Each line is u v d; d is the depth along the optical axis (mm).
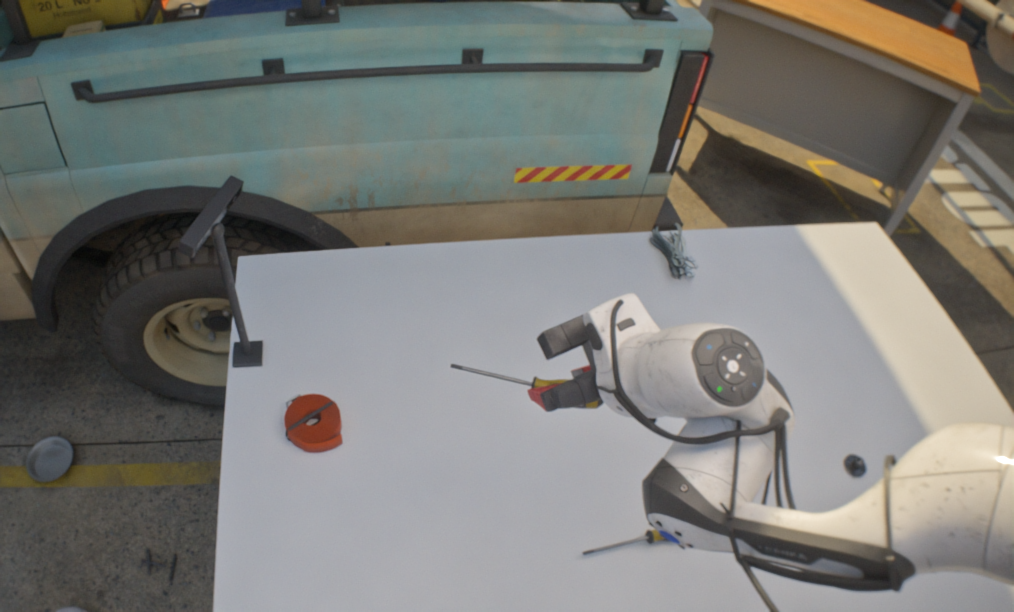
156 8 1541
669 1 1322
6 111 1270
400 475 1092
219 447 2013
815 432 1093
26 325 2389
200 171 1419
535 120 1387
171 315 1917
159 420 2086
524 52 1273
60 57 1211
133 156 1384
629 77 1317
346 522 1036
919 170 2204
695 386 496
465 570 971
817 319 1286
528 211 1579
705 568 940
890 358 1199
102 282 1777
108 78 1248
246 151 1402
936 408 1101
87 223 1482
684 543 527
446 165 1454
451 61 1281
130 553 1768
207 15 1687
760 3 2265
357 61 1270
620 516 1016
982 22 4165
